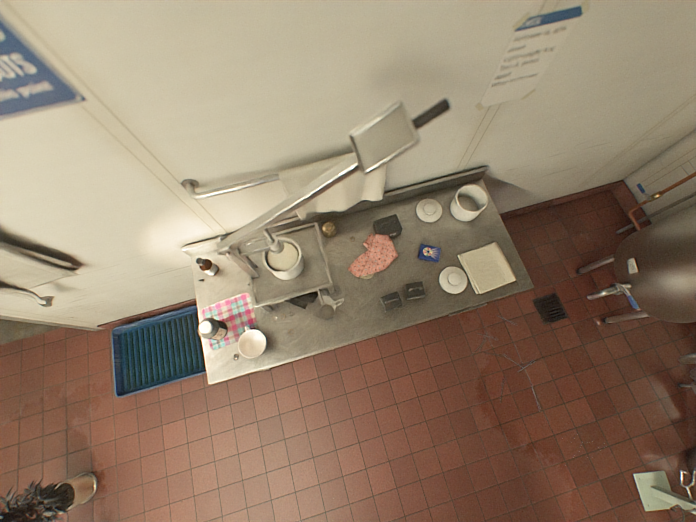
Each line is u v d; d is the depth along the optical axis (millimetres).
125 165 908
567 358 2092
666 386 2031
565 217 2407
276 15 654
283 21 669
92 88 685
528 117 1257
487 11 780
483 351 2114
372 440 1960
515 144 1427
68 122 741
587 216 2407
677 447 1925
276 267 1173
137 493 1890
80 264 1331
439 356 2108
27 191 895
